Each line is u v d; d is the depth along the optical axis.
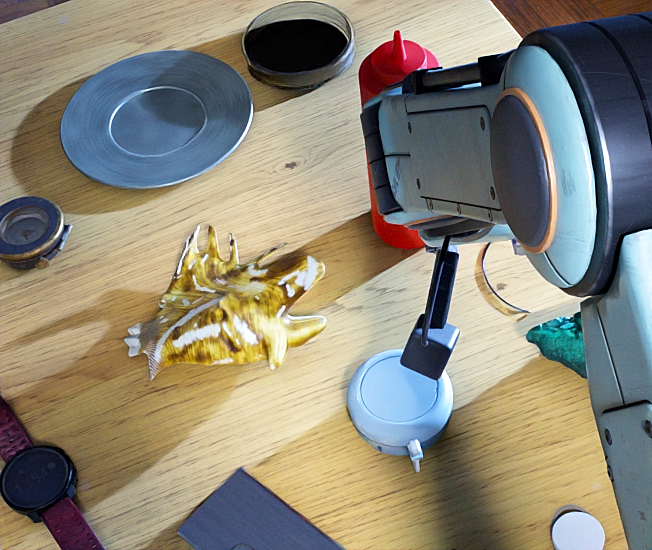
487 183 0.372
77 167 0.973
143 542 0.768
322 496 0.777
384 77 0.778
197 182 0.963
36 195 0.970
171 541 0.767
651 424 0.272
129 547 0.767
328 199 0.938
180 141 0.992
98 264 0.918
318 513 0.769
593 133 0.268
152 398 0.836
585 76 0.270
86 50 1.077
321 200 0.938
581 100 0.271
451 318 0.856
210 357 0.822
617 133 0.266
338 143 0.975
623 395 0.287
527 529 0.749
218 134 0.988
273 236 0.919
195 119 1.007
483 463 0.781
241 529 0.759
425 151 0.439
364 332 0.855
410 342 0.628
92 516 0.783
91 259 0.922
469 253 0.891
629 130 0.266
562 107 0.272
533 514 0.755
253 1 1.099
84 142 0.996
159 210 0.947
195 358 0.826
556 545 0.733
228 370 0.845
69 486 0.787
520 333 0.842
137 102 1.027
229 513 0.767
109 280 0.907
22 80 1.060
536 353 0.831
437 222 0.502
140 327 0.865
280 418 0.817
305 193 0.944
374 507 0.769
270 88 1.024
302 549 0.747
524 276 0.873
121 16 1.103
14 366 0.865
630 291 0.270
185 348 0.825
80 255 0.925
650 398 0.272
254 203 0.943
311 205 0.936
